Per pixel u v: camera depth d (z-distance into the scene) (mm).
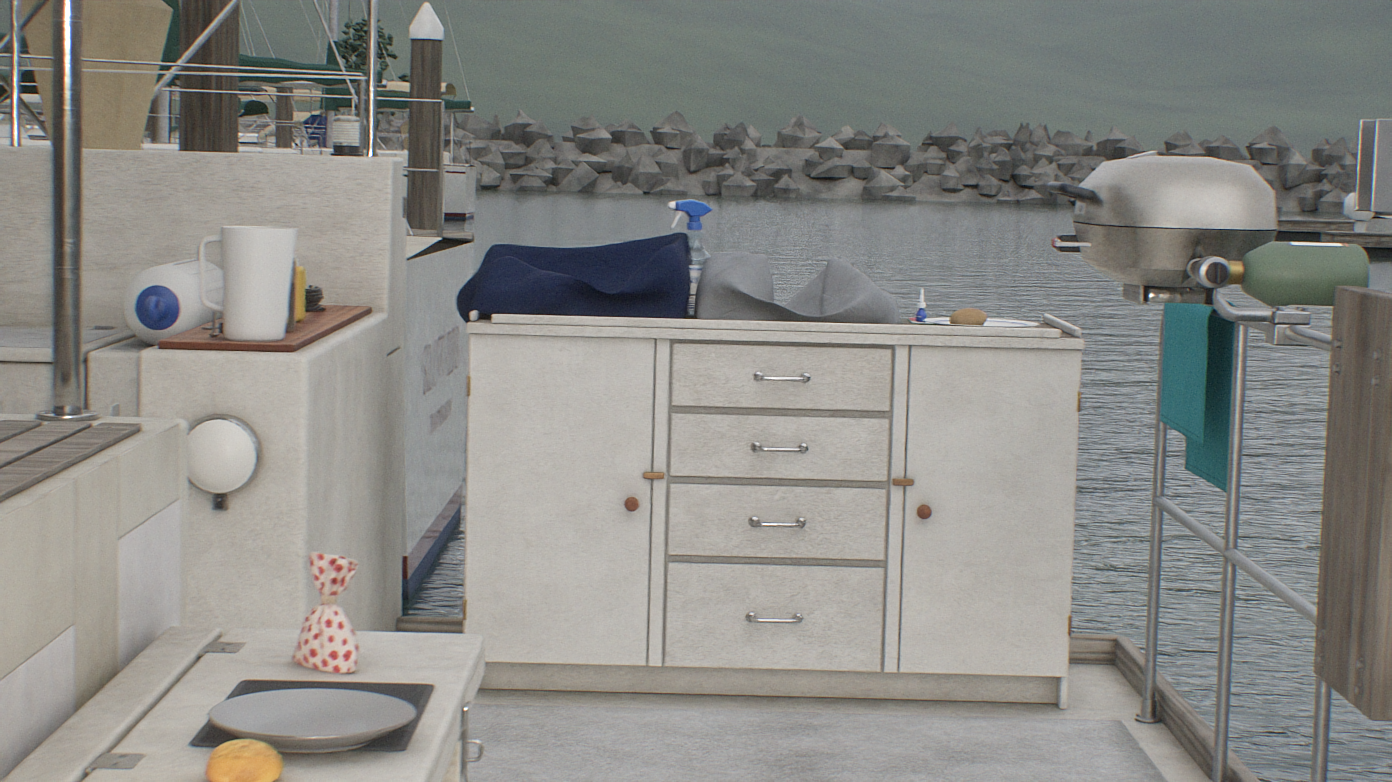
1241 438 4328
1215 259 3632
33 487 2519
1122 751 4791
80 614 2633
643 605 5105
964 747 4787
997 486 5083
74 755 2368
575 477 5077
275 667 2786
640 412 5064
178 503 3131
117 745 2416
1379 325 3281
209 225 5306
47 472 2582
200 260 4286
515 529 5088
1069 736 4903
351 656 2761
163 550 3048
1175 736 4923
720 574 5099
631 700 5125
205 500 4210
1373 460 3293
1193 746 4751
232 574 4223
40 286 5295
